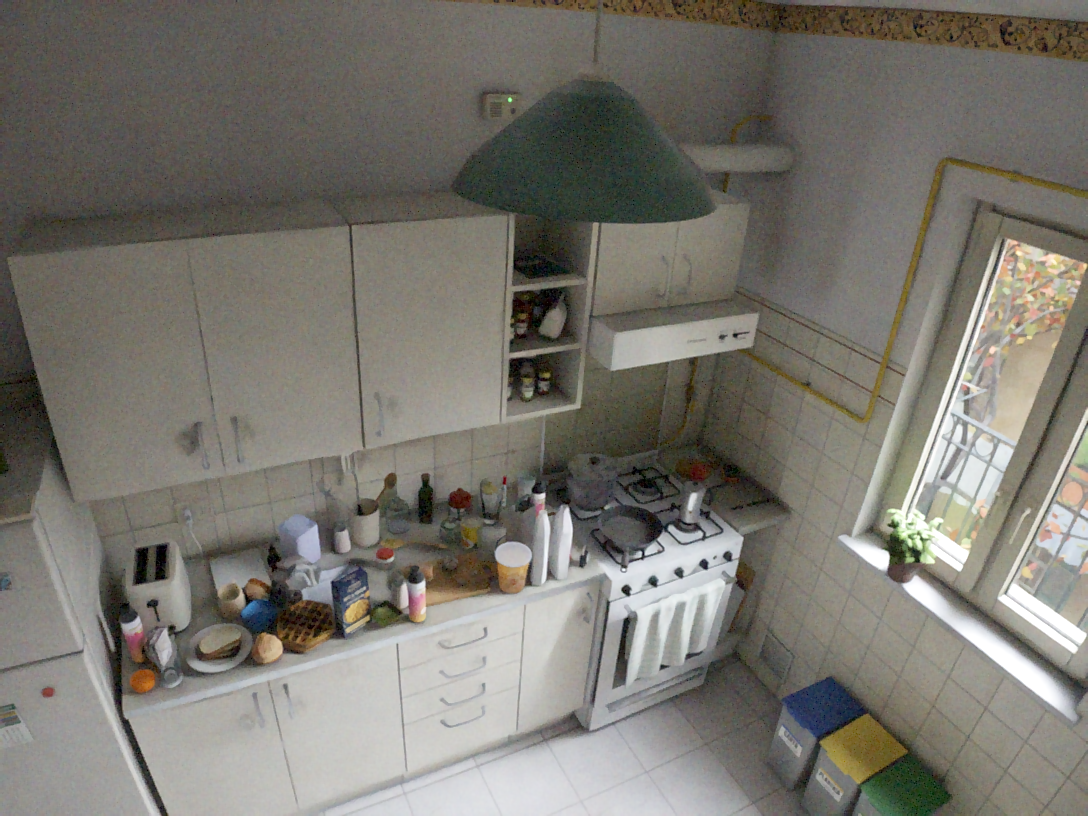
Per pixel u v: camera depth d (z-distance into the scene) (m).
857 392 2.447
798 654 2.926
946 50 1.928
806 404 2.675
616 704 2.800
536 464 2.904
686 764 2.779
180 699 1.886
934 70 1.975
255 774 2.177
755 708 3.040
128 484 1.824
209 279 1.693
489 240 1.991
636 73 2.323
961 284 2.140
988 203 2.012
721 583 2.649
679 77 2.402
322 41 1.859
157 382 1.744
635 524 2.662
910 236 2.159
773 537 2.935
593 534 2.640
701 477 2.949
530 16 2.080
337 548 2.453
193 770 2.051
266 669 1.992
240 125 1.863
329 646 2.088
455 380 2.151
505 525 2.665
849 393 2.479
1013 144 1.813
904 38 2.038
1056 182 1.730
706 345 2.372
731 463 3.132
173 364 1.743
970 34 1.853
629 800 2.627
